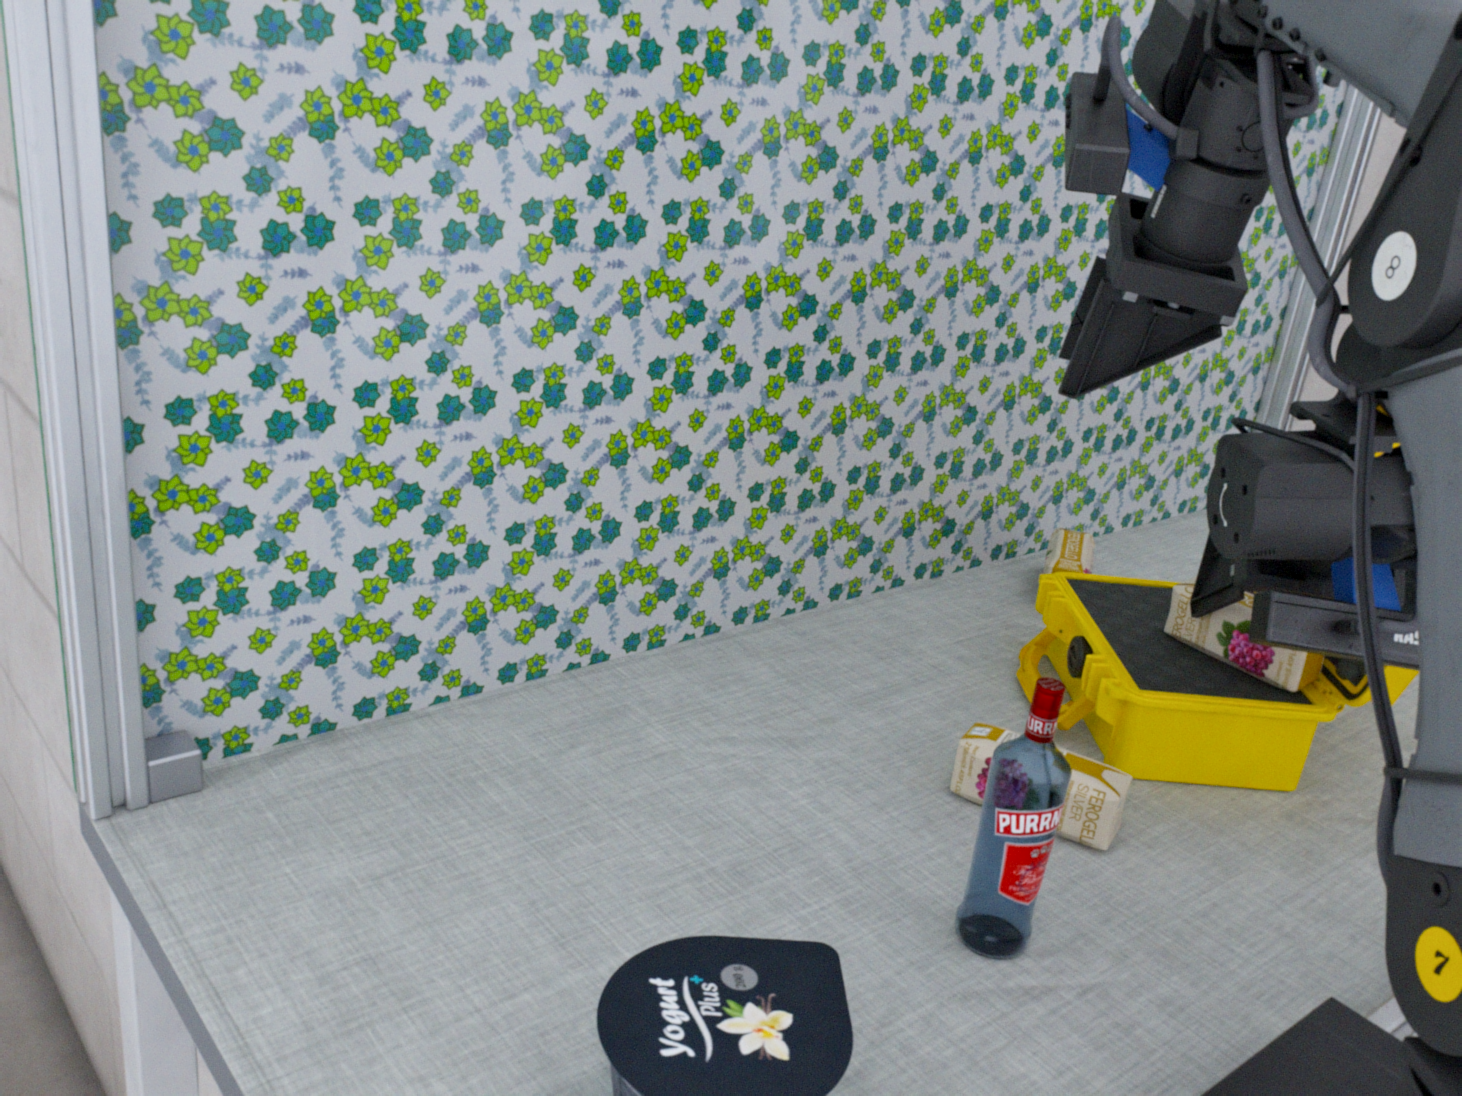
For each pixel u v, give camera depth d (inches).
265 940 24.87
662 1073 19.77
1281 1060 22.92
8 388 50.51
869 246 37.54
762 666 37.75
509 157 29.33
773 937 26.64
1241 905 29.52
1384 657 28.61
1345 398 28.96
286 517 29.11
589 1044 23.34
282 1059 22.23
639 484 35.33
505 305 30.66
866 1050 23.98
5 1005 63.29
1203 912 29.11
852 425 39.89
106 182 24.31
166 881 26.12
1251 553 28.04
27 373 47.52
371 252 28.09
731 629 39.80
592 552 35.16
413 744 31.81
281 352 27.64
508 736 32.65
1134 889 29.63
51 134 22.43
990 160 39.44
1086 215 43.42
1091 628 36.37
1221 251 29.00
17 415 50.04
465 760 31.42
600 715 34.12
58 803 56.47
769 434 37.77
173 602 28.17
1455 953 18.42
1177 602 35.96
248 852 27.26
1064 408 46.72
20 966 65.78
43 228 22.88
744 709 35.29
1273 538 27.64
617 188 31.43
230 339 26.85
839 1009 21.50
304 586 30.03
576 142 30.26
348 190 27.27
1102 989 26.31
